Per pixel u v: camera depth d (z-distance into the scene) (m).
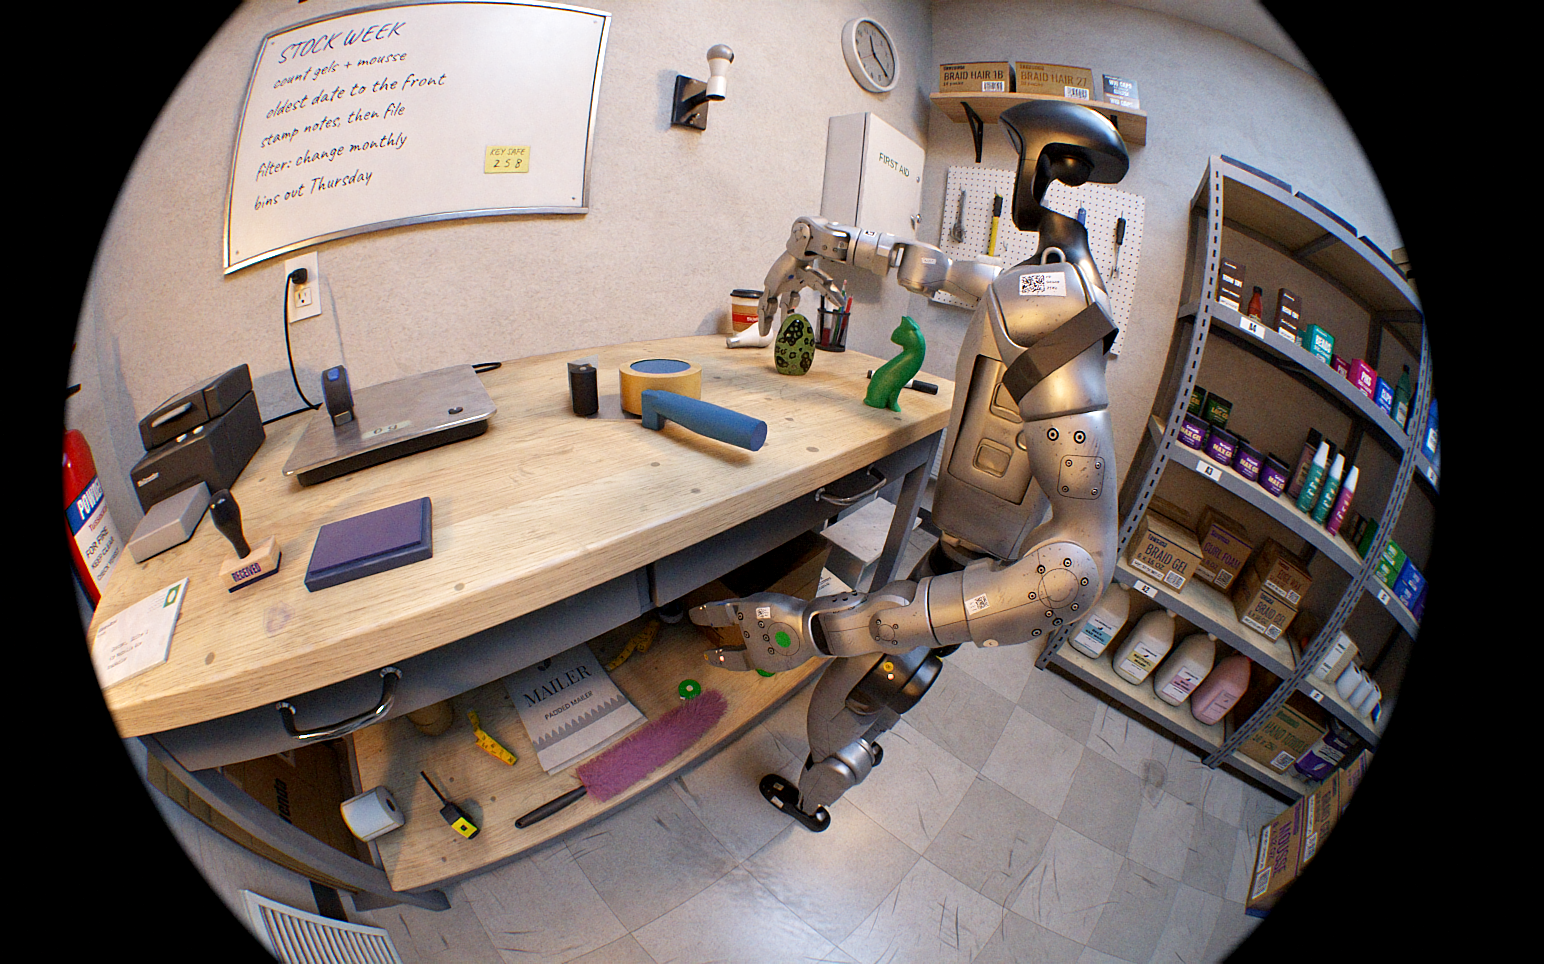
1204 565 0.761
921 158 1.081
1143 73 0.501
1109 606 0.959
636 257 0.809
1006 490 0.328
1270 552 0.525
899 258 1.211
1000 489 0.332
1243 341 0.634
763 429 0.380
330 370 0.312
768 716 1.001
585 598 0.347
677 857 0.623
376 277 0.468
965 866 0.568
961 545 0.442
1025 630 0.229
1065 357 0.199
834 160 0.999
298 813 0.252
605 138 0.632
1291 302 0.335
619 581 0.368
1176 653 0.798
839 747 0.525
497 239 0.598
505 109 0.470
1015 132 0.244
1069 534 0.216
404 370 0.572
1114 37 0.489
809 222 0.546
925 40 1.018
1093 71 0.653
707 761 0.864
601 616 0.369
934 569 0.468
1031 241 1.146
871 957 0.391
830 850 0.655
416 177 0.431
